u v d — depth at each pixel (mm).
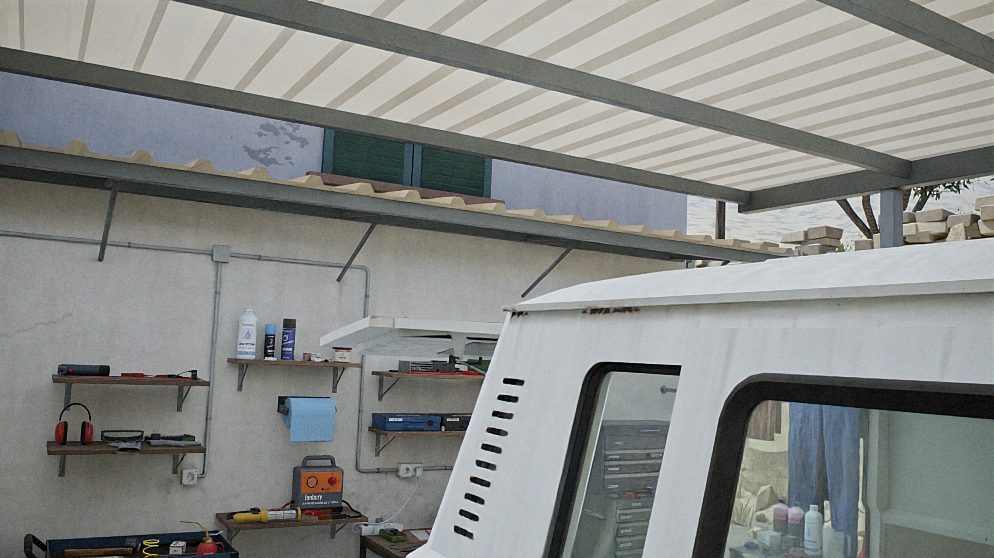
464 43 2653
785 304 1167
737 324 1235
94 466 3550
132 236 3683
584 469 1515
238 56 2903
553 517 1585
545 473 1529
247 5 2295
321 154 4165
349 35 2449
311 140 4141
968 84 2830
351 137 4214
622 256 5137
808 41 2564
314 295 4107
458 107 3415
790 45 2622
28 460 3420
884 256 1154
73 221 3561
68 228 3549
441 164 4483
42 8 2522
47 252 3501
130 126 3702
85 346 3559
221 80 3182
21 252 3449
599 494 4536
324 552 4059
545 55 2801
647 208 5265
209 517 3787
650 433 4717
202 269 3834
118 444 3345
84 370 3455
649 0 2329
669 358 1340
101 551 3397
